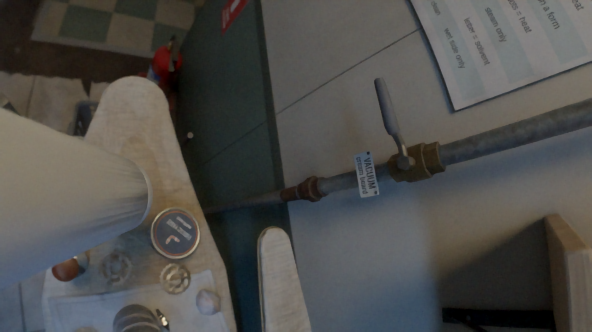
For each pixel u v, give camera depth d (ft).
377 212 1.303
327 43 1.612
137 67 4.413
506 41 0.776
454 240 0.969
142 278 1.357
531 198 0.728
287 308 1.382
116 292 1.220
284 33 1.994
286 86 1.950
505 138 0.679
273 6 2.145
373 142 1.339
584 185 0.577
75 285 1.077
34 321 2.292
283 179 1.936
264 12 2.265
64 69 3.417
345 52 1.492
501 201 0.822
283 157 1.955
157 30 4.862
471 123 0.931
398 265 1.180
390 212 1.241
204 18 3.790
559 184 0.648
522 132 0.633
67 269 0.895
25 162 0.208
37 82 3.050
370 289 1.298
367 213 1.353
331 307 1.514
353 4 1.431
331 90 1.584
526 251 0.723
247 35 2.509
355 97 1.436
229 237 2.685
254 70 2.350
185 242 1.406
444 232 1.009
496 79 0.825
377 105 1.319
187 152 3.984
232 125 2.665
